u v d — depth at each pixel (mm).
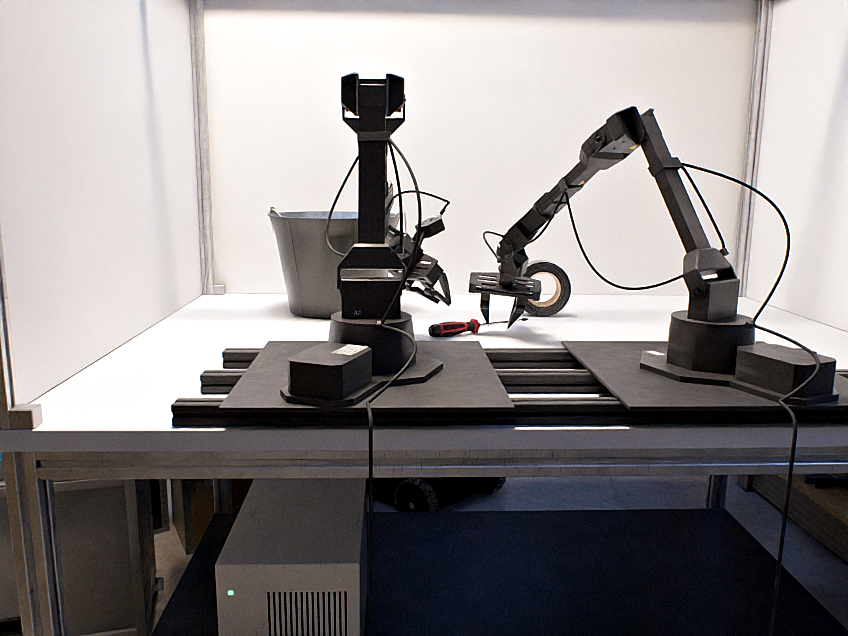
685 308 1852
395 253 1062
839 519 2281
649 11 1909
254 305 1822
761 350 1011
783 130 1846
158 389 1099
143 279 1502
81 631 1693
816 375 944
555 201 1310
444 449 947
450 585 1721
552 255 2026
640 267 2044
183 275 1794
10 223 972
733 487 2842
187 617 1582
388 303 1063
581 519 2064
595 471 973
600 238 2023
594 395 1095
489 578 1753
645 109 1958
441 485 2557
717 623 1581
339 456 953
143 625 1721
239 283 2002
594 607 1638
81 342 1200
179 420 936
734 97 1963
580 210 2005
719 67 1945
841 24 1604
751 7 1918
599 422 962
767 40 1908
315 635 1314
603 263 2037
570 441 953
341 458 954
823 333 1564
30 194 1026
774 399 952
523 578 1755
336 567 1289
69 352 1155
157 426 937
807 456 994
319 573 1290
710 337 1054
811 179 1722
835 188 1628
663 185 1125
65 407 1008
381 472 960
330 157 1946
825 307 1665
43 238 1066
